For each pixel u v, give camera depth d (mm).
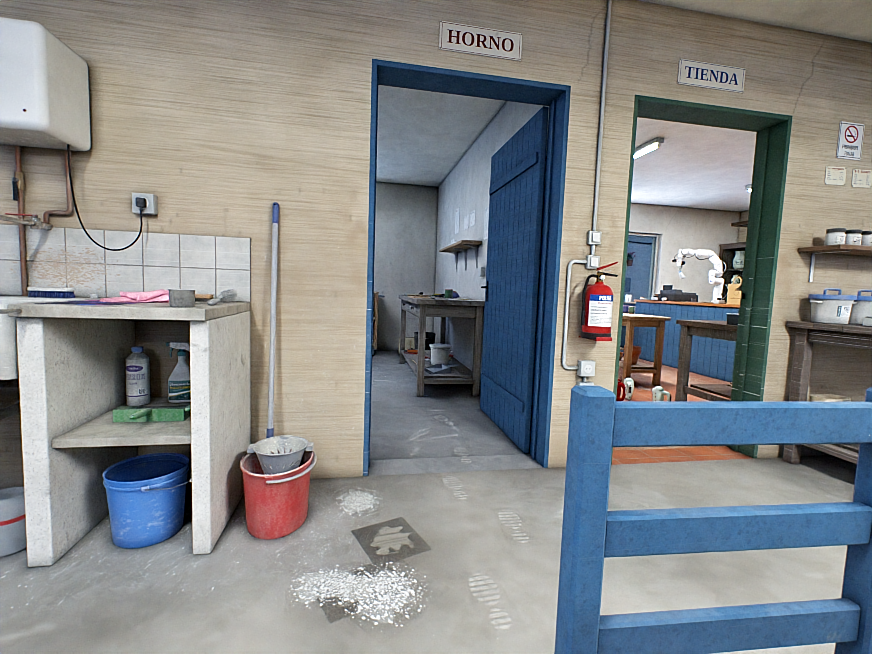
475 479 2211
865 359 2746
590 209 2301
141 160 1885
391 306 6531
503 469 2349
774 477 2378
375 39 2020
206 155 1931
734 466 2513
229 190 1962
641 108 2399
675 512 462
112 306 1385
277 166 1990
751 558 1625
